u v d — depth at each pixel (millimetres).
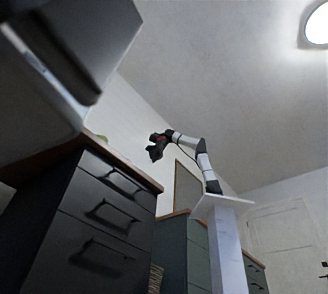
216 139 3141
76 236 667
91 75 402
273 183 3778
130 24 594
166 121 2970
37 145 438
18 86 341
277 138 3047
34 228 678
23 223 772
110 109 2115
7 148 448
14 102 358
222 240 902
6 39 320
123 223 833
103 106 2050
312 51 2200
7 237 794
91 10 447
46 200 760
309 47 2175
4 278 601
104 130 1921
